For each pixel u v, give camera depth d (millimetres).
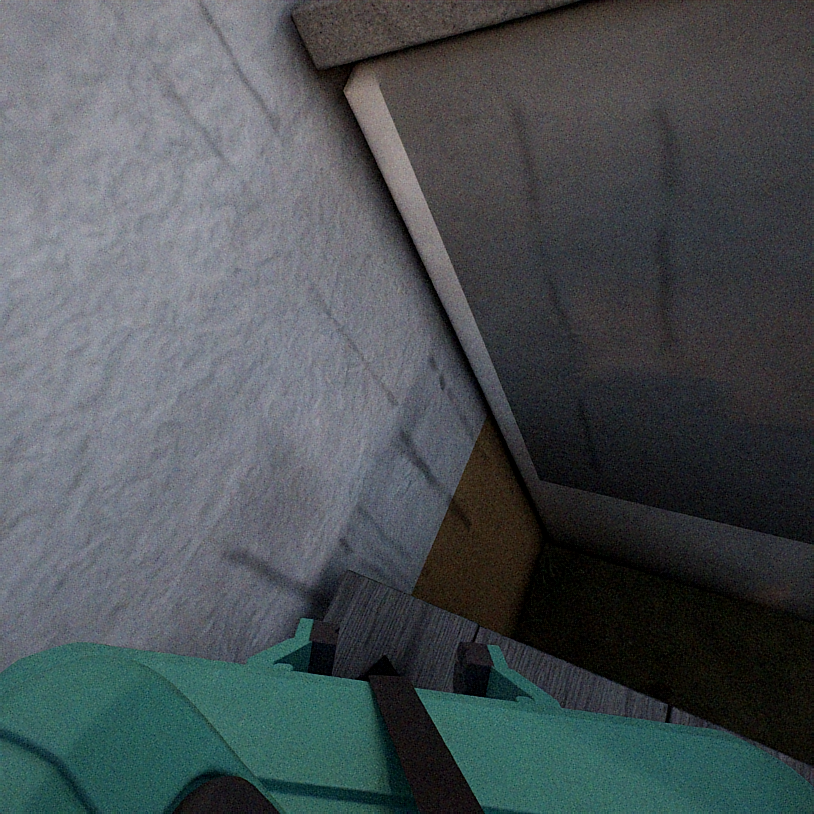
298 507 544
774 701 1022
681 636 1139
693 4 325
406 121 477
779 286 457
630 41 352
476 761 117
